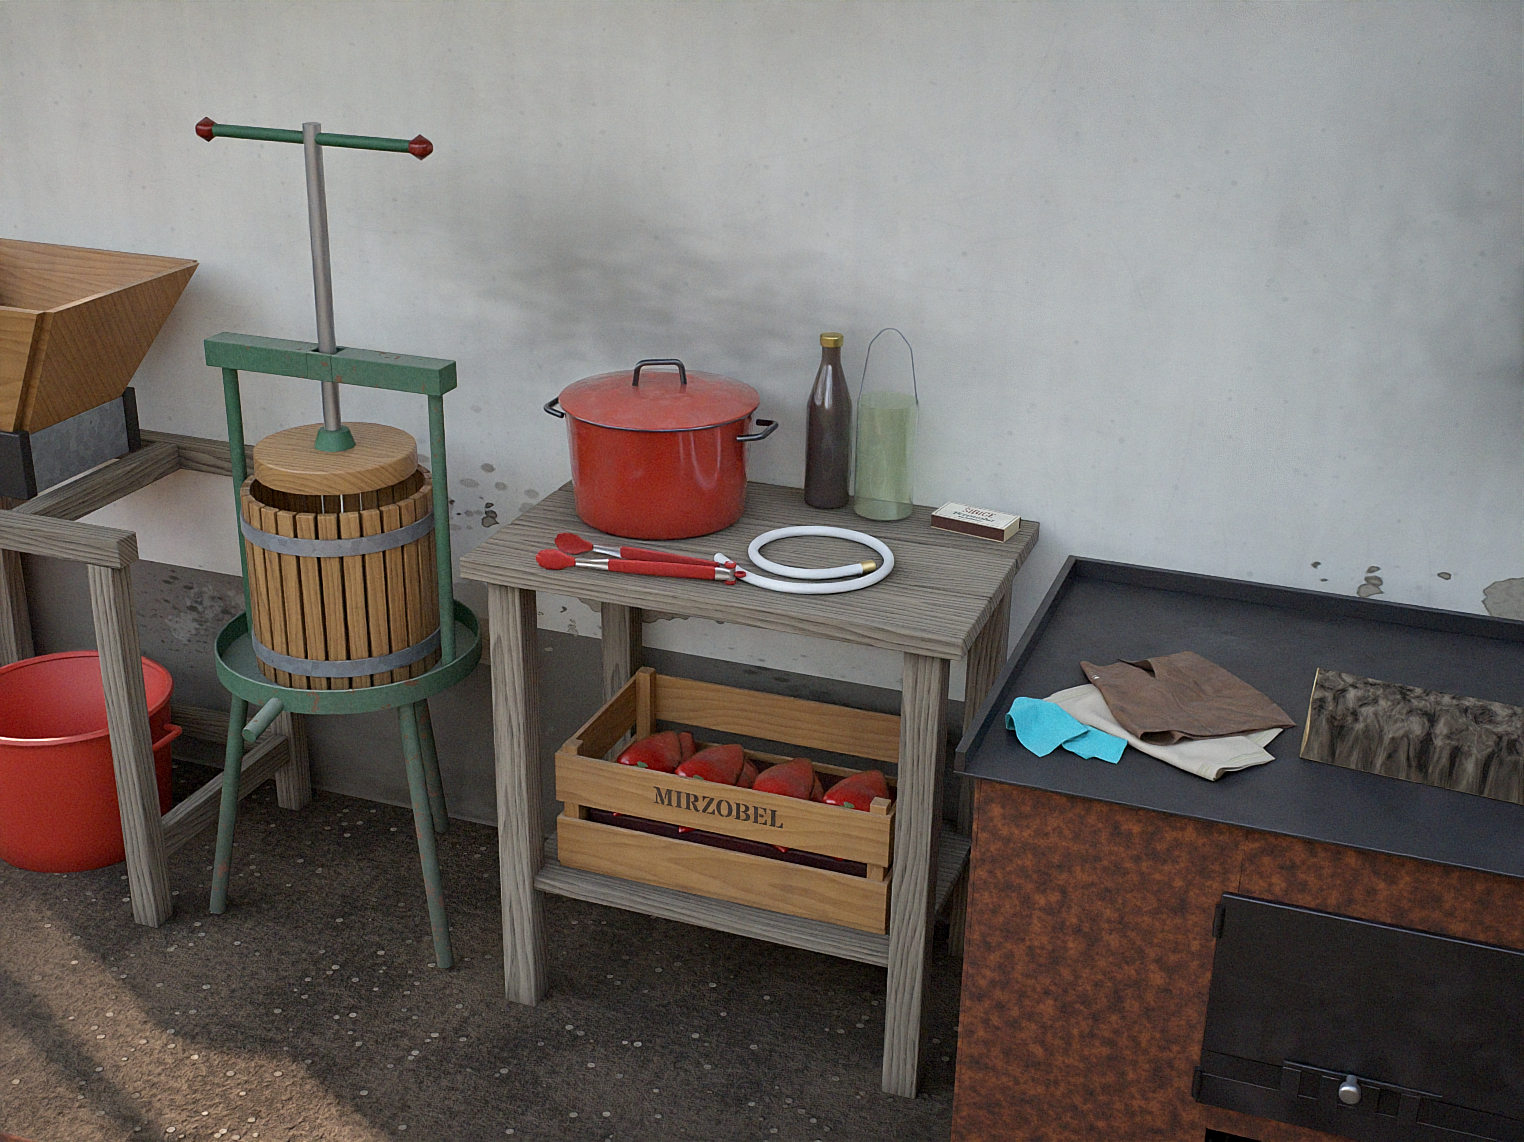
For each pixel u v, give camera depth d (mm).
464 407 2953
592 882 2672
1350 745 1974
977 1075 2116
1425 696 1968
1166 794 1921
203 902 3001
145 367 3144
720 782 2661
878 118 2552
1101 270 2522
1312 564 2566
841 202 2614
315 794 3334
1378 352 2434
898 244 2607
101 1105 2532
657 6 2604
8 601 3337
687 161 2672
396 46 2766
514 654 2536
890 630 2300
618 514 2546
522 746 2588
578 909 3003
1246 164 2406
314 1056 2639
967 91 2497
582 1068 2625
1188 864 1926
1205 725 2053
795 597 2383
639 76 2650
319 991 2783
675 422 2481
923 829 2411
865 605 2364
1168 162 2440
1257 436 2530
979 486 2697
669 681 2876
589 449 2529
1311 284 2433
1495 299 2361
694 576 2418
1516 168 2297
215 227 2993
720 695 2853
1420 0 2267
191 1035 2678
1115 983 2009
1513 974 1833
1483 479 2446
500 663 2550
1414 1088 1916
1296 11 2320
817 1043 2688
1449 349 2402
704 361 2777
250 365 2680
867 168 2583
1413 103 2311
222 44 2867
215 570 3251
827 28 2532
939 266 2598
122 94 2963
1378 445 2478
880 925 2549
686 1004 2770
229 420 2747
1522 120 2276
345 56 2801
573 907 3008
